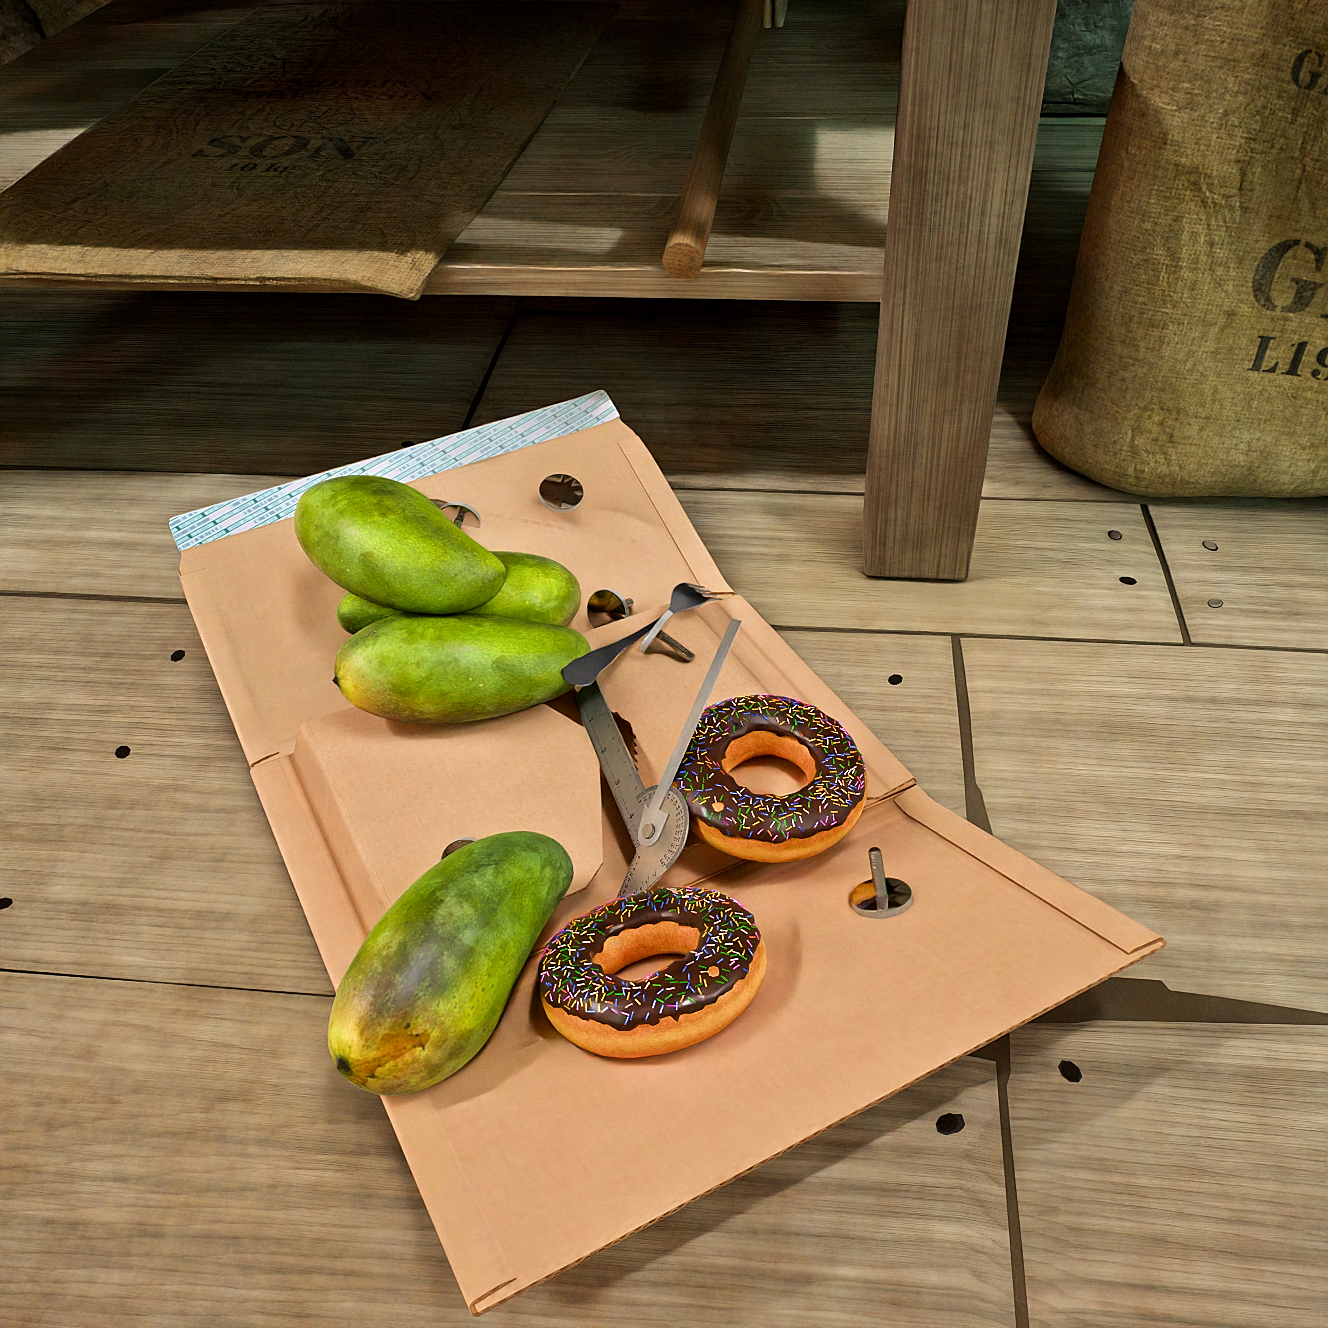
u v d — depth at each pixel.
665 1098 0.521
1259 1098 0.560
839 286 0.804
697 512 0.923
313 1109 0.570
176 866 0.683
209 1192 0.542
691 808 0.635
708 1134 0.497
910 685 0.775
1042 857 0.671
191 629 0.840
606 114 1.046
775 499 0.932
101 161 0.992
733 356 1.103
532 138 1.007
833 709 0.750
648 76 1.123
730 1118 0.503
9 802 0.724
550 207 0.895
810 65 1.133
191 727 0.768
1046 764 0.722
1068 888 0.594
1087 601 0.831
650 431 1.012
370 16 1.302
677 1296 0.504
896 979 0.562
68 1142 0.561
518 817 0.665
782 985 0.574
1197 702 0.757
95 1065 0.590
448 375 1.095
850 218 0.864
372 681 0.681
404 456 0.860
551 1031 0.576
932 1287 0.503
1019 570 0.859
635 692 0.740
